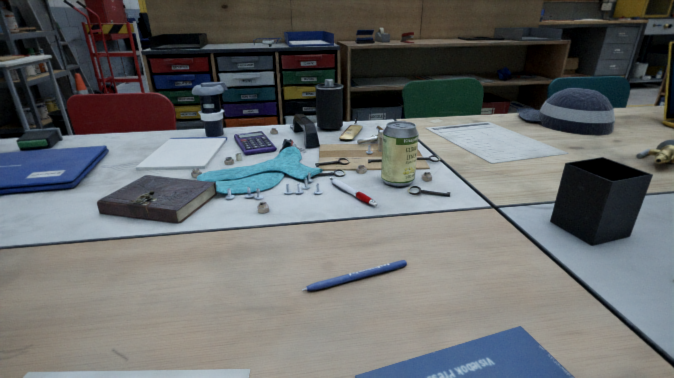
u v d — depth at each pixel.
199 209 0.656
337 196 0.696
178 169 0.826
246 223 0.610
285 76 2.198
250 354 0.376
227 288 0.467
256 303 0.442
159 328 0.409
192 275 0.491
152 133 1.077
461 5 2.552
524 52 2.740
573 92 1.043
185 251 0.540
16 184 0.712
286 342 0.389
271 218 0.624
